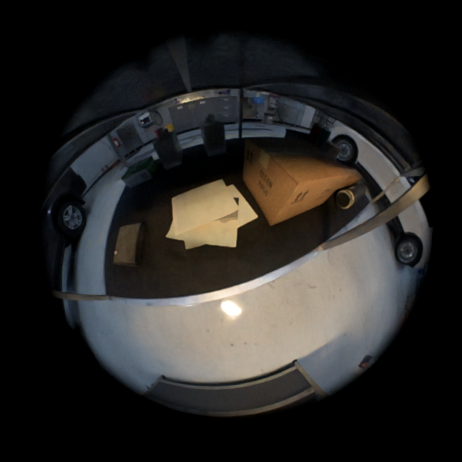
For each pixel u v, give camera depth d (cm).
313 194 26.2
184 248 33.9
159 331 35.1
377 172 63.1
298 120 256.0
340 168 24.9
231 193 44.8
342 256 58.2
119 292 22.1
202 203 42.1
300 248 33.4
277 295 51.1
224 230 36.8
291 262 31.3
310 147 30.1
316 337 30.9
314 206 40.4
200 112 160.9
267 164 25.4
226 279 29.4
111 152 140.7
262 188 33.6
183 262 31.5
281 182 23.2
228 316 45.9
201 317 44.8
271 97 164.2
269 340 36.3
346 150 114.5
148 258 31.3
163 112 146.8
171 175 53.7
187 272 30.1
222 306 48.9
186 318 43.5
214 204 41.9
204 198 43.4
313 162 23.3
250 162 34.3
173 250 33.3
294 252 32.8
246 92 157.9
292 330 38.1
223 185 47.2
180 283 28.1
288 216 35.9
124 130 119.9
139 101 13.8
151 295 24.9
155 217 39.9
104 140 91.5
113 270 26.3
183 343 33.5
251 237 35.8
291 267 30.4
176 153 49.5
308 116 232.0
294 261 31.3
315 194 26.9
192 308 47.2
